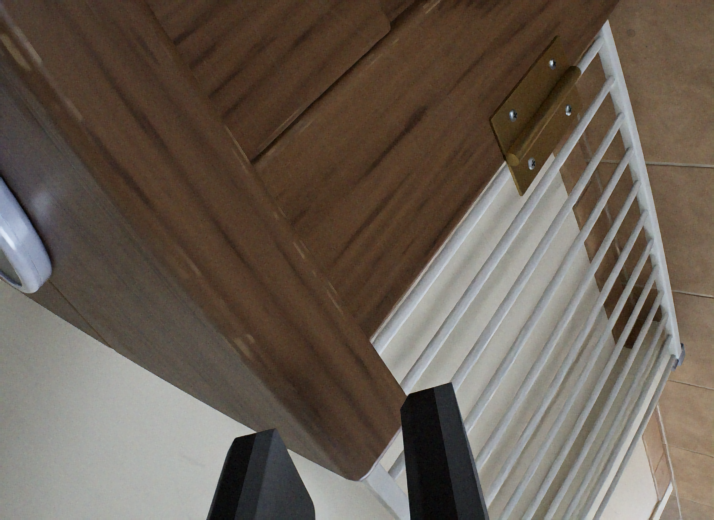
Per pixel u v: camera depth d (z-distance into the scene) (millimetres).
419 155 185
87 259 164
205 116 121
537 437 1207
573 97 242
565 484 1013
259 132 146
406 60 177
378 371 163
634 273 1098
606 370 1061
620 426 1248
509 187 1040
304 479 796
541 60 224
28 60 96
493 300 1042
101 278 171
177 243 120
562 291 1204
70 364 571
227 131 126
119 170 110
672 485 1885
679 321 1350
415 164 185
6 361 526
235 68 140
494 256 767
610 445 1227
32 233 180
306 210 159
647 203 1087
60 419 567
